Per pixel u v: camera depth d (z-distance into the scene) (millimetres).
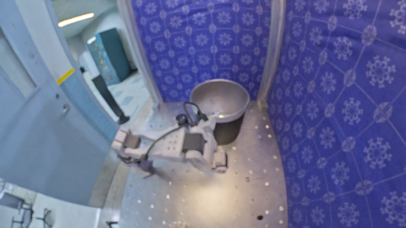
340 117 104
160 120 542
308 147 203
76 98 661
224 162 196
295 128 274
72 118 570
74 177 503
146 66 435
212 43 372
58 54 338
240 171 344
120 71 2696
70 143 535
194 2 249
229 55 403
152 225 230
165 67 467
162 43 379
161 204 286
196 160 149
